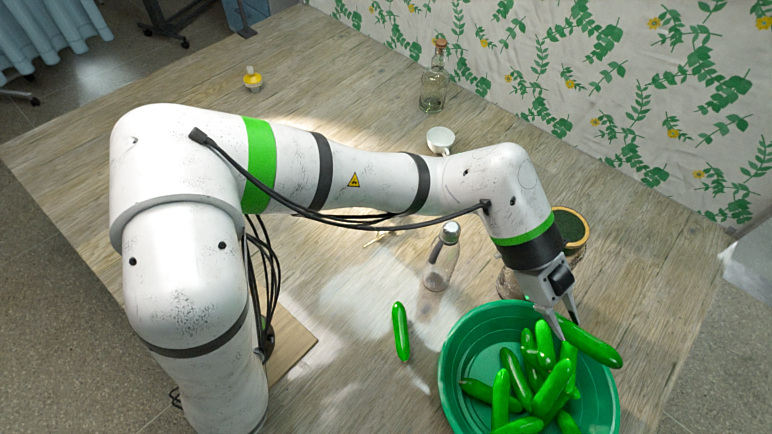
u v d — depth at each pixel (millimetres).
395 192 616
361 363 938
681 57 1012
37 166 1242
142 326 329
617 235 1170
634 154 1245
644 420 889
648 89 1107
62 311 1790
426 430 863
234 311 363
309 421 865
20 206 2102
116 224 374
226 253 374
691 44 983
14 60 2176
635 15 1023
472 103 1485
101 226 1126
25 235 2004
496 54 1354
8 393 1593
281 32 1706
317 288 1042
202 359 382
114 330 1750
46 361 1667
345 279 1059
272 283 659
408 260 1098
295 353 935
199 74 1526
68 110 2527
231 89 1483
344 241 1126
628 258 1127
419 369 935
